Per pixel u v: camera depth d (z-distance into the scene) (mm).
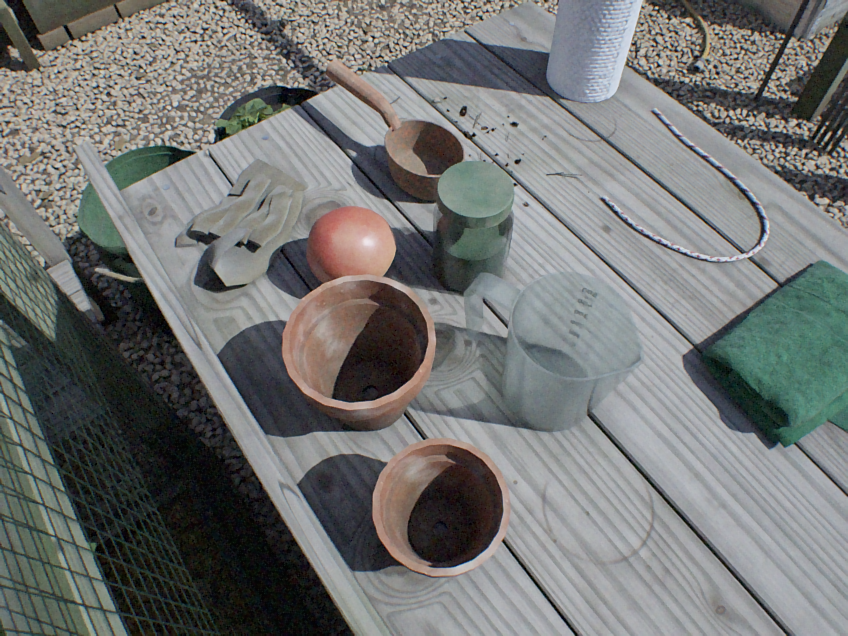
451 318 562
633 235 611
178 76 2095
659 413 511
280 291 580
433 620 430
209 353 461
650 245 605
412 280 585
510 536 460
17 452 358
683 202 637
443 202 490
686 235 611
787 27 2212
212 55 2151
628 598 435
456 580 444
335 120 704
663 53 2135
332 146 681
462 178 503
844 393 500
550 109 711
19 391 414
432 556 449
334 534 463
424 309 449
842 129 1938
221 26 2251
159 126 1962
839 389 483
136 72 2125
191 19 2275
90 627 308
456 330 556
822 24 2202
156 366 1493
